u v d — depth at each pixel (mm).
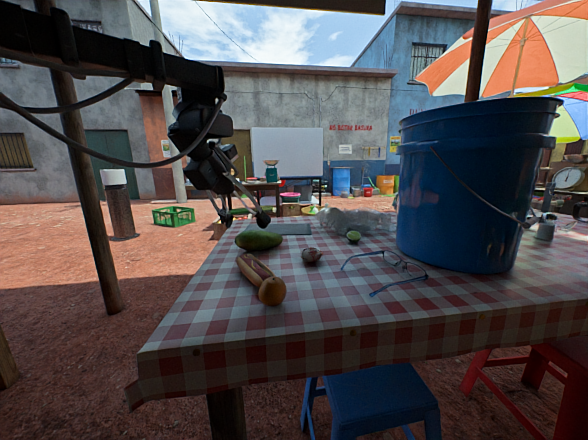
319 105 6233
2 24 187
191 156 380
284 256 568
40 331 1265
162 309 1439
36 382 962
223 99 341
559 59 2992
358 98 6341
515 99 366
